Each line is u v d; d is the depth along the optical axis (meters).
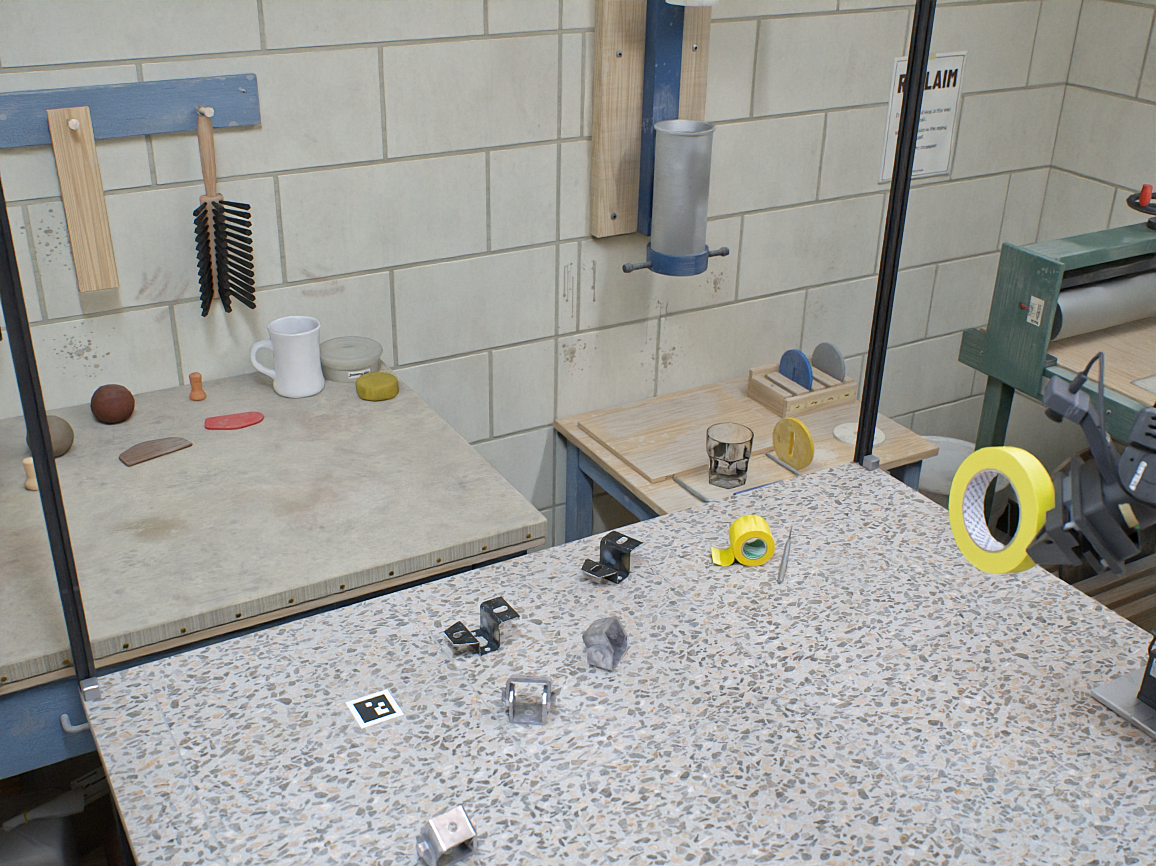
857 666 1.492
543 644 1.519
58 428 1.897
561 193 2.397
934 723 1.400
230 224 2.102
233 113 2.012
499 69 2.229
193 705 1.404
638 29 2.296
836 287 2.861
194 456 1.932
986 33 2.772
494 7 2.177
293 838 1.226
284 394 2.124
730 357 2.786
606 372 2.629
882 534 1.767
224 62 1.990
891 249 1.792
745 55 2.478
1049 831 1.254
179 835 1.227
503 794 1.287
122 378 2.117
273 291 2.188
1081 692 1.455
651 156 2.375
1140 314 2.408
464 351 2.434
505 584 1.635
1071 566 2.486
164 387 2.161
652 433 2.520
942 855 1.222
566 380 2.586
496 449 2.568
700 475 2.389
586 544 1.728
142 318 2.092
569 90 2.316
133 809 1.258
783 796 1.292
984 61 2.803
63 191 1.886
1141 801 1.295
